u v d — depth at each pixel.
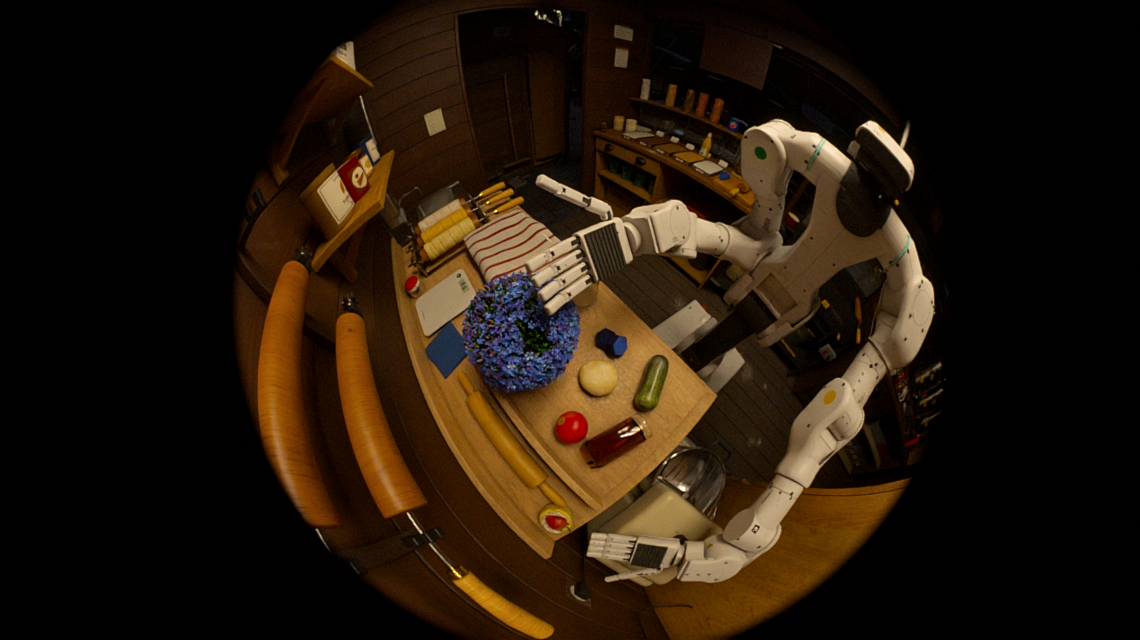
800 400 1.215
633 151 1.361
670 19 0.535
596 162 1.746
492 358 0.295
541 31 1.150
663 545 0.206
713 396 0.505
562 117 2.261
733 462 1.045
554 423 0.450
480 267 0.627
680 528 0.302
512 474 0.388
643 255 1.932
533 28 1.049
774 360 1.440
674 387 0.503
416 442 0.254
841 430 0.159
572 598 0.124
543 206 2.269
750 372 1.394
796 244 0.320
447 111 0.708
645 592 0.209
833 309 0.814
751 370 1.402
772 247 0.425
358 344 0.157
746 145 0.292
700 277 1.713
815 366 1.162
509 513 0.290
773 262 0.399
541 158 2.608
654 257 1.928
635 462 0.407
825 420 0.184
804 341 1.195
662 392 0.496
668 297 1.713
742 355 1.468
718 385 0.993
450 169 1.014
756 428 1.160
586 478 0.385
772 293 0.460
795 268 0.345
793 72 0.443
